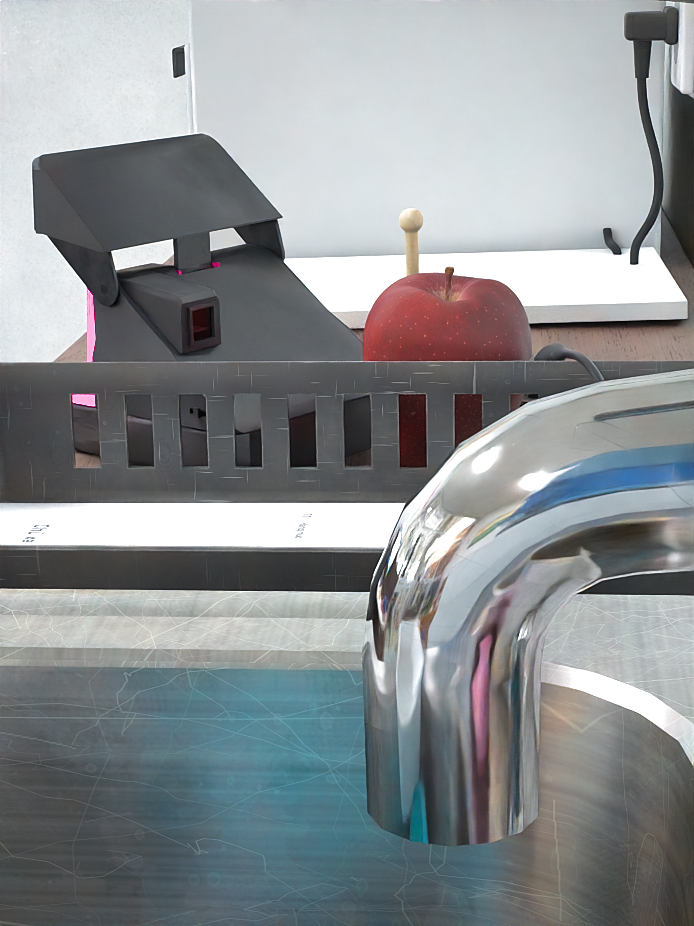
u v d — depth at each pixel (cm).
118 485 81.2
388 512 77.1
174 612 41.7
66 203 85.3
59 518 77.4
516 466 20.2
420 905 39.9
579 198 136.0
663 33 121.0
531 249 137.4
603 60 133.1
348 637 40.1
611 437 19.9
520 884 39.2
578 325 117.1
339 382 79.1
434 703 20.7
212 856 40.2
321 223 138.4
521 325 82.8
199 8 134.9
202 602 42.0
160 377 79.8
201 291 84.6
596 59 133.1
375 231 138.1
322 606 41.6
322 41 134.7
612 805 37.4
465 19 133.3
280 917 40.3
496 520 20.1
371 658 21.2
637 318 115.9
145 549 55.2
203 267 89.8
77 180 86.6
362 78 135.1
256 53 135.4
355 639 39.9
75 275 233.6
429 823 21.2
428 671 20.7
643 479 19.8
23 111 228.5
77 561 55.5
